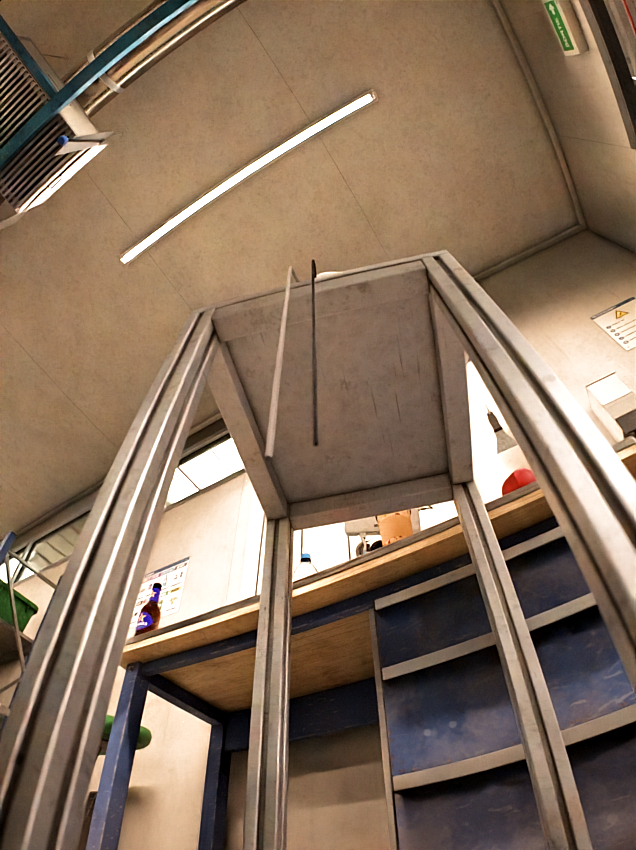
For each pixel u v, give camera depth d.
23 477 3.341
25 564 2.397
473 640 0.735
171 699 1.187
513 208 2.274
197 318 0.645
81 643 0.252
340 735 1.156
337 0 1.697
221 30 1.768
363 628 1.034
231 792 1.174
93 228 2.309
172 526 2.392
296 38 1.803
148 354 2.771
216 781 1.147
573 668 0.637
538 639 0.702
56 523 3.367
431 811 0.594
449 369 0.673
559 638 0.683
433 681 0.751
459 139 2.077
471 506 0.766
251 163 2.124
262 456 0.765
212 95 1.950
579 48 1.316
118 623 0.292
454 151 2.114
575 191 2.173
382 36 1.796
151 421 0.453
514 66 1.846
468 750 0.636
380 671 0.785
